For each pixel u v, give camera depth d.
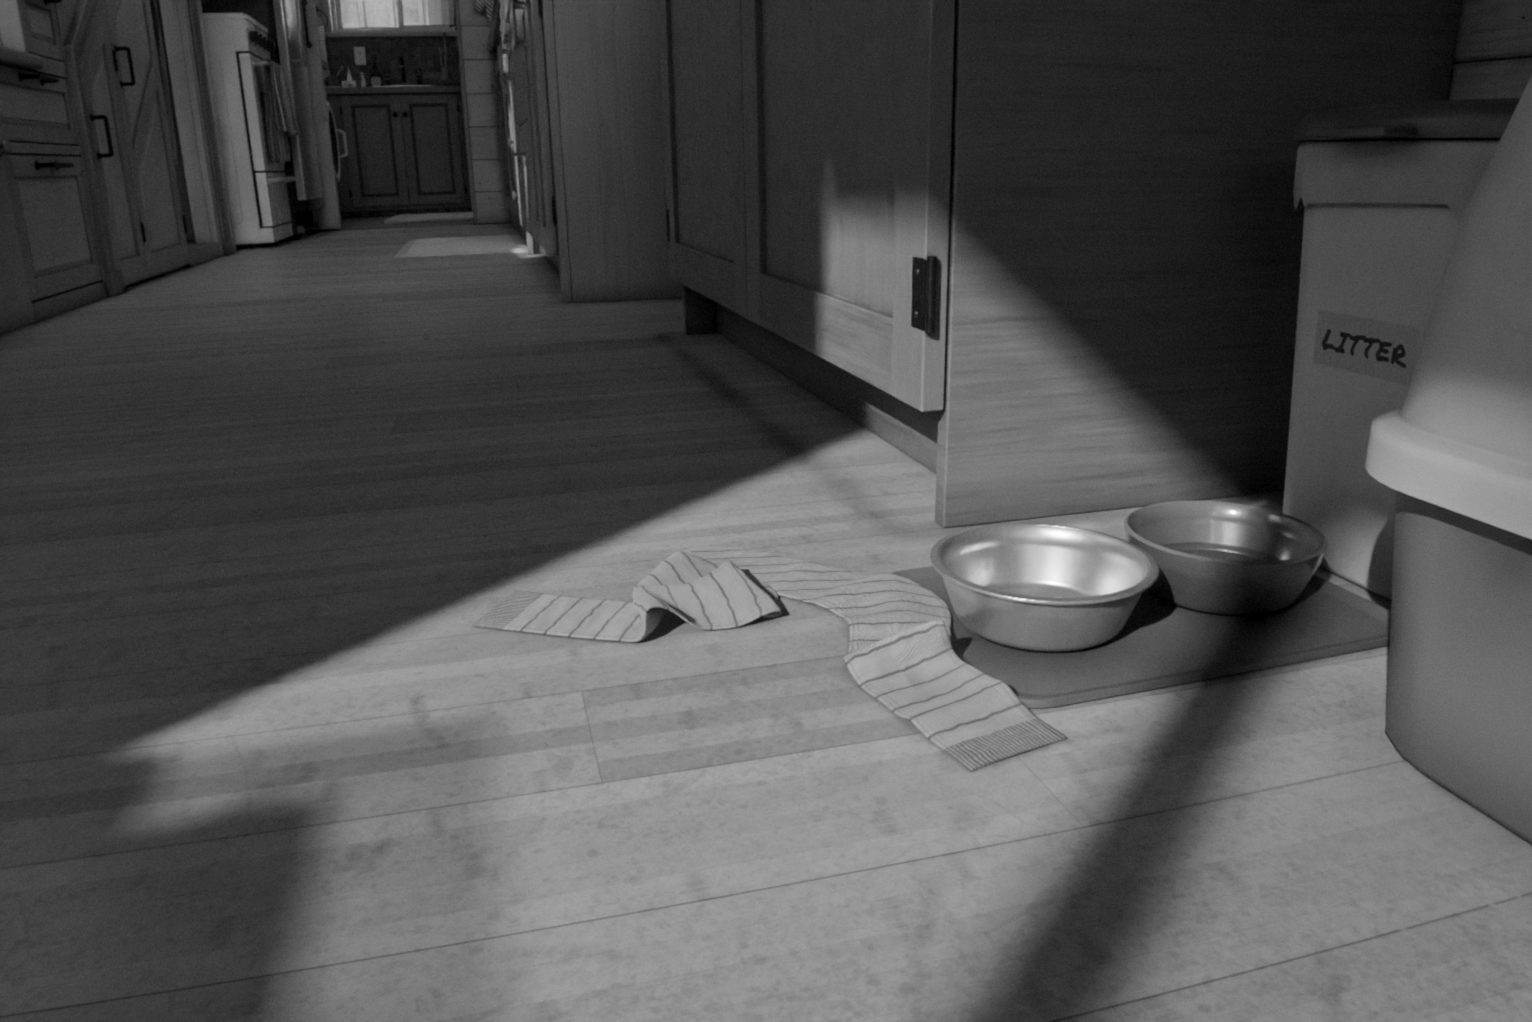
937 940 0.391
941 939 0.391
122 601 0.717
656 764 0.512
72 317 2.278
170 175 3.369
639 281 2.291
